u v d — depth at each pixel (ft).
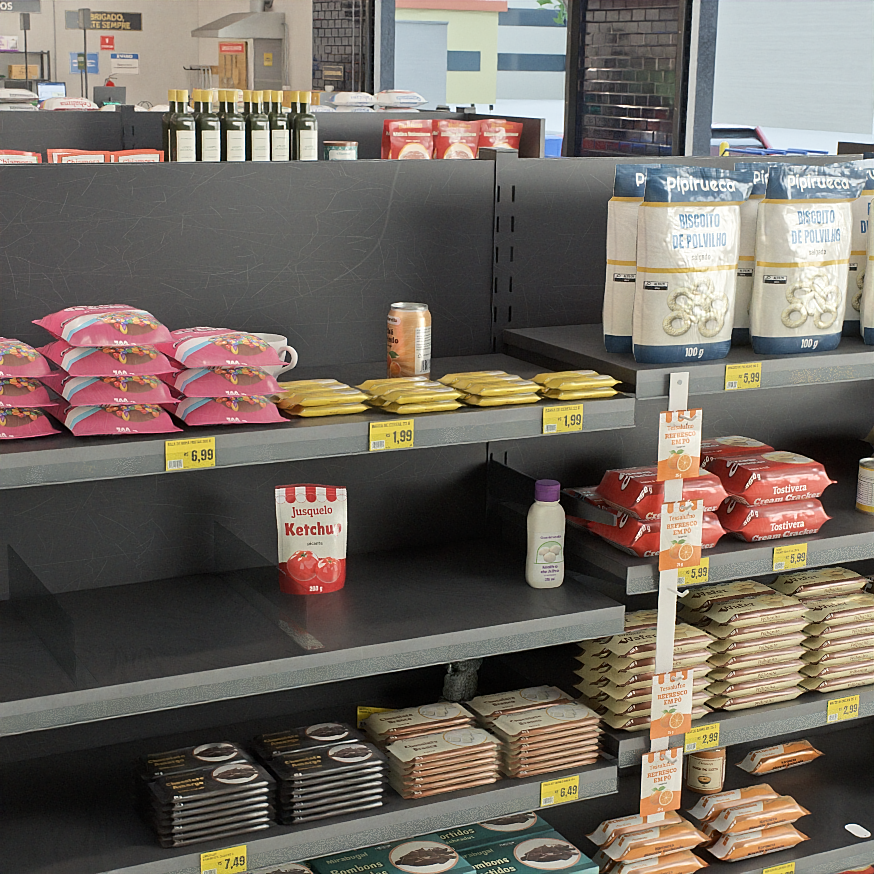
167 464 6.809
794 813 9.001
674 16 43.219
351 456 8.701
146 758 7.642
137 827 7.498
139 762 7.640
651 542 8.138
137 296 7.981
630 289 8.162
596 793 8.237
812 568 10.367
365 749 7.784
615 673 8.375
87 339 6.654
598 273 9.169
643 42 44.591
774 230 8.145
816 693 8.916
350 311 8.520
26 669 7.079
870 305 8.607
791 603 8.703
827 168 8.215
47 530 8.022
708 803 9.001
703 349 8.060
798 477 8.496
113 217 7.845
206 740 8.467
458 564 8.677
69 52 74.183
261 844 7.410
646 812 8.336
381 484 8.819
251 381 7.056
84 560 8.141
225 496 8.417
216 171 8.030
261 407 7.111
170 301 8.063
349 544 8.807
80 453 6.637
